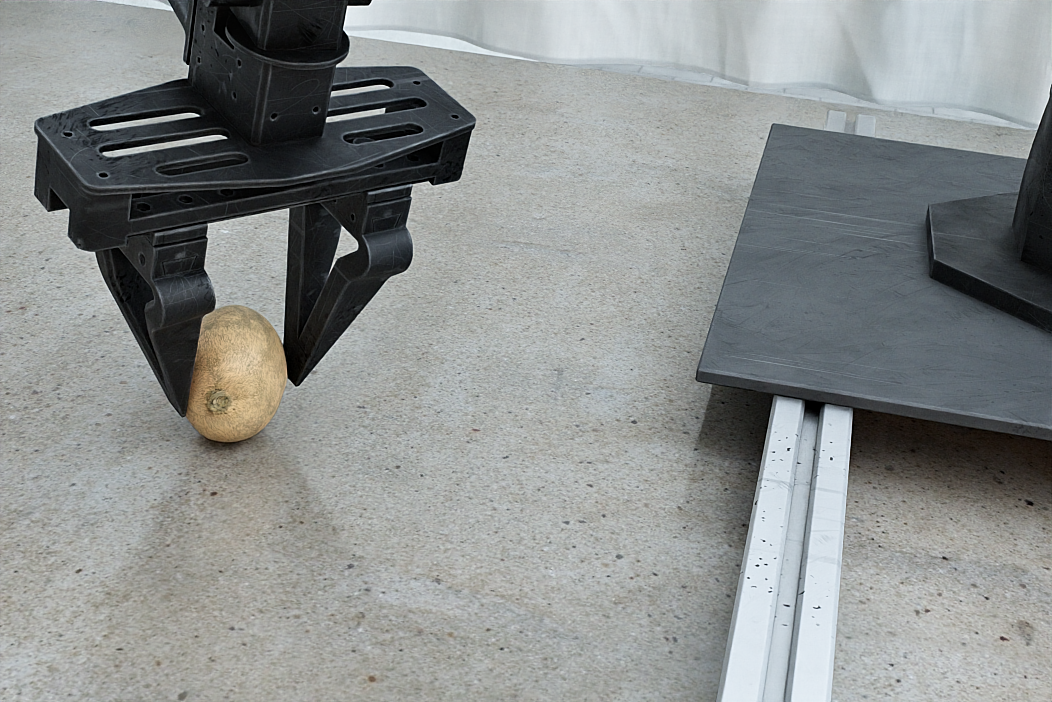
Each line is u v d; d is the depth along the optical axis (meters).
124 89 1.050
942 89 1.196
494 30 1.229
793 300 0.707
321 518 0.574
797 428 0.604
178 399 0.594
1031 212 0.746
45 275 0.754
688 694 0.497
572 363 0.716
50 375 0.659
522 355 0.719
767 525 0.534
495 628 0.520
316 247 0.621
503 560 0.559
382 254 0.590
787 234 0.788
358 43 1.221
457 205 0.898
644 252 0.856
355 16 1.252
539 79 1.170
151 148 0.943
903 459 0.658
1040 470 0.660
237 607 0.518
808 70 1.215
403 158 0.590
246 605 0.519
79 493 0.574
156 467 0.597
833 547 0.525
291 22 0.523
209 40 0.550
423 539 0.567
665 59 1.238
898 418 0.694
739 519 0.600
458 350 0.718
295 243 0.620
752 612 0.484
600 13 1.216
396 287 0.779
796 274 0.737
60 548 0.540
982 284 0.725
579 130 1.058
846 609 0.550
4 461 0.591
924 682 0.514
